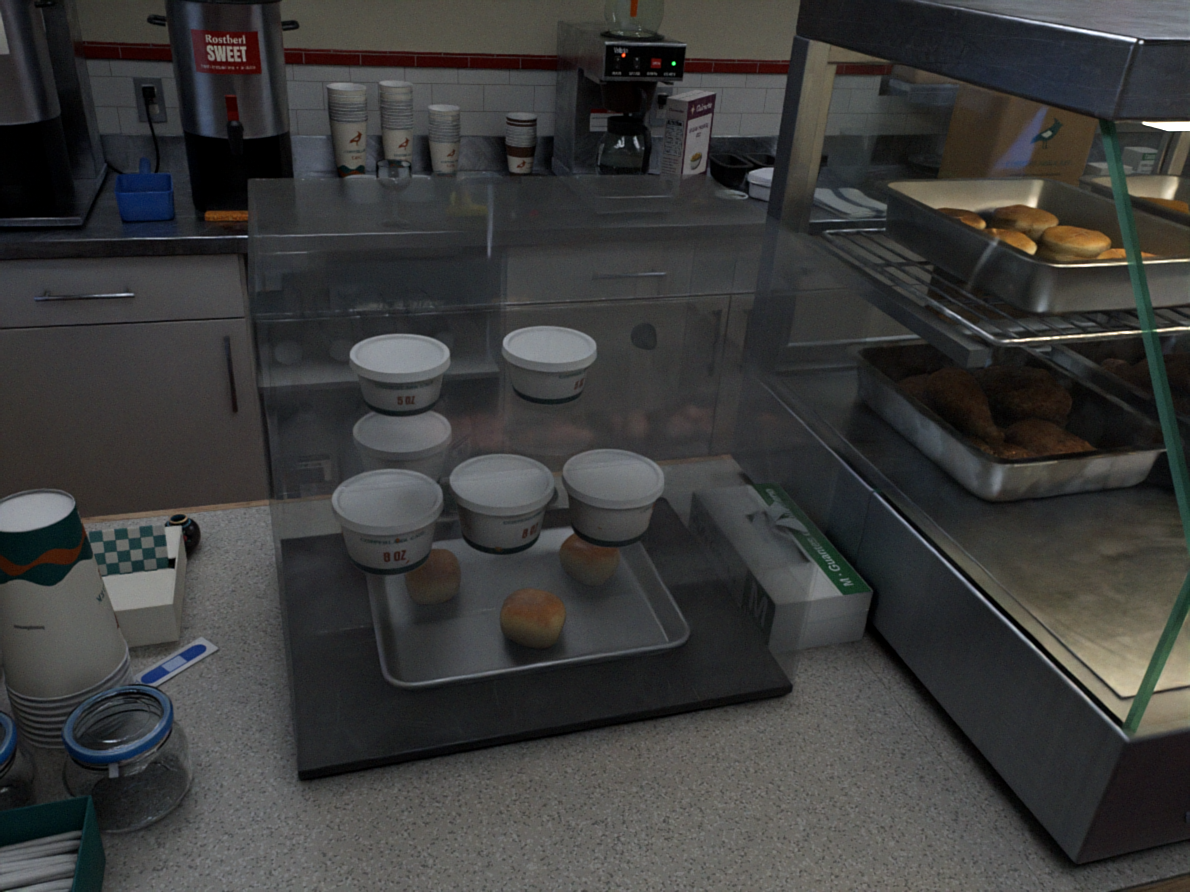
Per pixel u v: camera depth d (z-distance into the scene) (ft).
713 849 2.867
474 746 3.103
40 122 7.272
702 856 2.844
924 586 3.354
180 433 8.156
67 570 2.857
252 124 7.638
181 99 7.619
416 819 2.897
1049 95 2.640
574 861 2.803
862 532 3.704
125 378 7.816
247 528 4.141
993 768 3.212
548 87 9.694
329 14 8.851
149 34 8.536
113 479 8.180
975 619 3.113
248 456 8.424
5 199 7.614
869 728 3.333
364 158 8.940
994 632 3.032
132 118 8.798
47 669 2.924
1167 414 2.416
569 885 2.735
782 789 3.078
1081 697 2.718
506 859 2.795
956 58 2.978
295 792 2.958
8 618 2.865
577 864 2.795
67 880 2.504
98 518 4.144
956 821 3.014
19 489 7.998
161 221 7.710
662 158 9.142
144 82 8.679
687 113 8.863
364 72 9.156
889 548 3.534
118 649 3.091
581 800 2.992
